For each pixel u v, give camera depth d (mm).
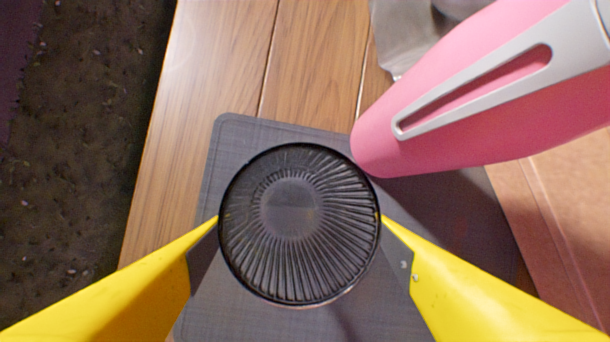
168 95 237
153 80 673
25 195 568
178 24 242
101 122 597
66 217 579
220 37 245
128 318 59
